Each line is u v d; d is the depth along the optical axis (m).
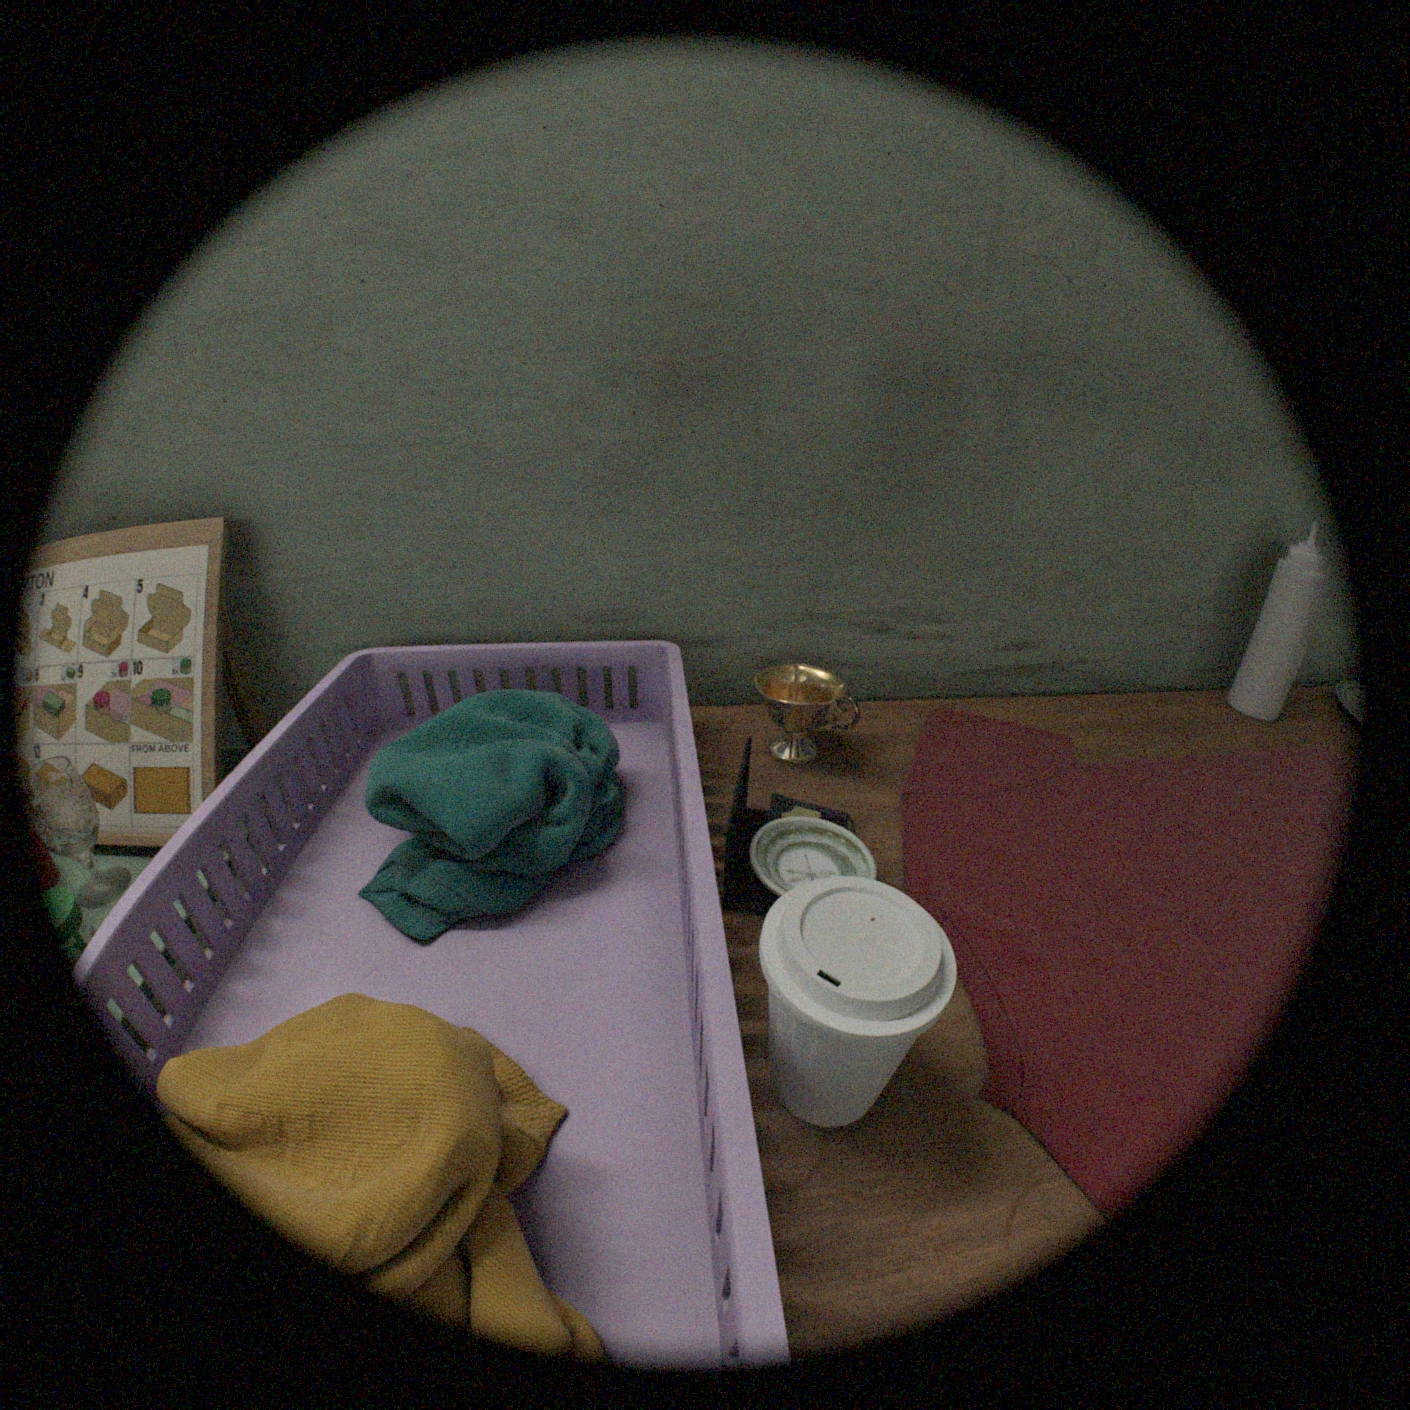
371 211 0.473
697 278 0.528
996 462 0.631
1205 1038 0.324
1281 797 0.546
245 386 0.534
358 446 0.576
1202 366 0.583
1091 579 0.708
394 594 0.656
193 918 0.349
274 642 0.671
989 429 0.614
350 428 0.567
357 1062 0.223
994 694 0.782
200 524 0.551
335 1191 0.186
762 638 0.717
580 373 0.562
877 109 0.457
